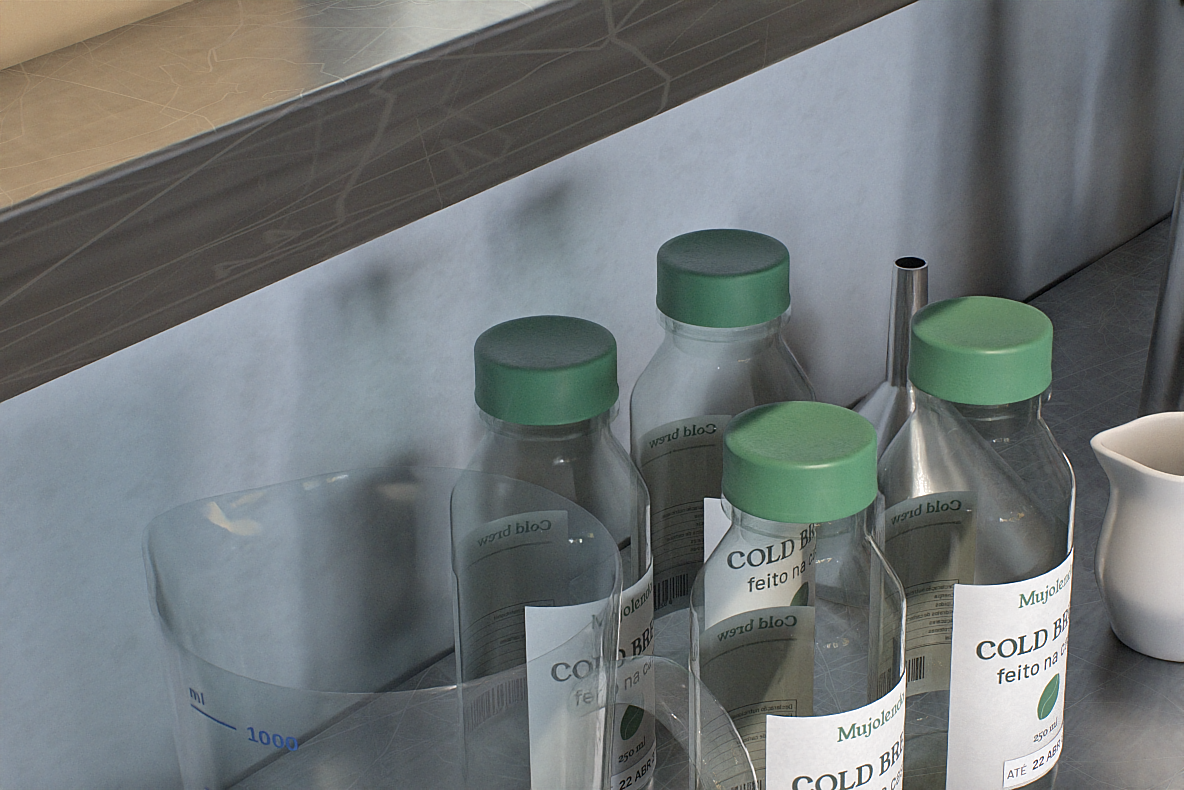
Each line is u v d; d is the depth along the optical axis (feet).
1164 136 4.023
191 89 1.443
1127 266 3.904
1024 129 3.686
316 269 2.653
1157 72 3.952
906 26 3.383
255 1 1.584
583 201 2.960
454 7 1.565
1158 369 3.253
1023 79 3.649
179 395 2.551
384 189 1.496
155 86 1.448
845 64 3.297
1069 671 2.901
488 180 1.565
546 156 1.601
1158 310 3.258
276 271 1.446
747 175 3.194
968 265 3.663
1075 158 3.823
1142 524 2.857
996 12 3.547
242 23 1.546
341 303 2.695
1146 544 2.858
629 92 1.648
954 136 3.545
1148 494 2.841
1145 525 2.855
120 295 1.362
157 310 1.385
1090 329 3.707
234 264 1.420
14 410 2.395
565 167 2.920
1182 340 3.197
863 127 3.366
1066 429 3.429
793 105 3.232
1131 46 3.867
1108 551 2.907
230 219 1.409
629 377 3.114
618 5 1.617
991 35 3.552
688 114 3.070
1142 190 4.013
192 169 1.378
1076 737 2.784
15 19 1.472
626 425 3.134
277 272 1.447
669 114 3.042
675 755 2.769
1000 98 3.613
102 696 2.575
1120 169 3.940
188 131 1.383
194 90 1.441
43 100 1.431
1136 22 3.860
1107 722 2.808
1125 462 2.852
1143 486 2.842
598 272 3.015
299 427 2.694
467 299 2.848
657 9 1.648
